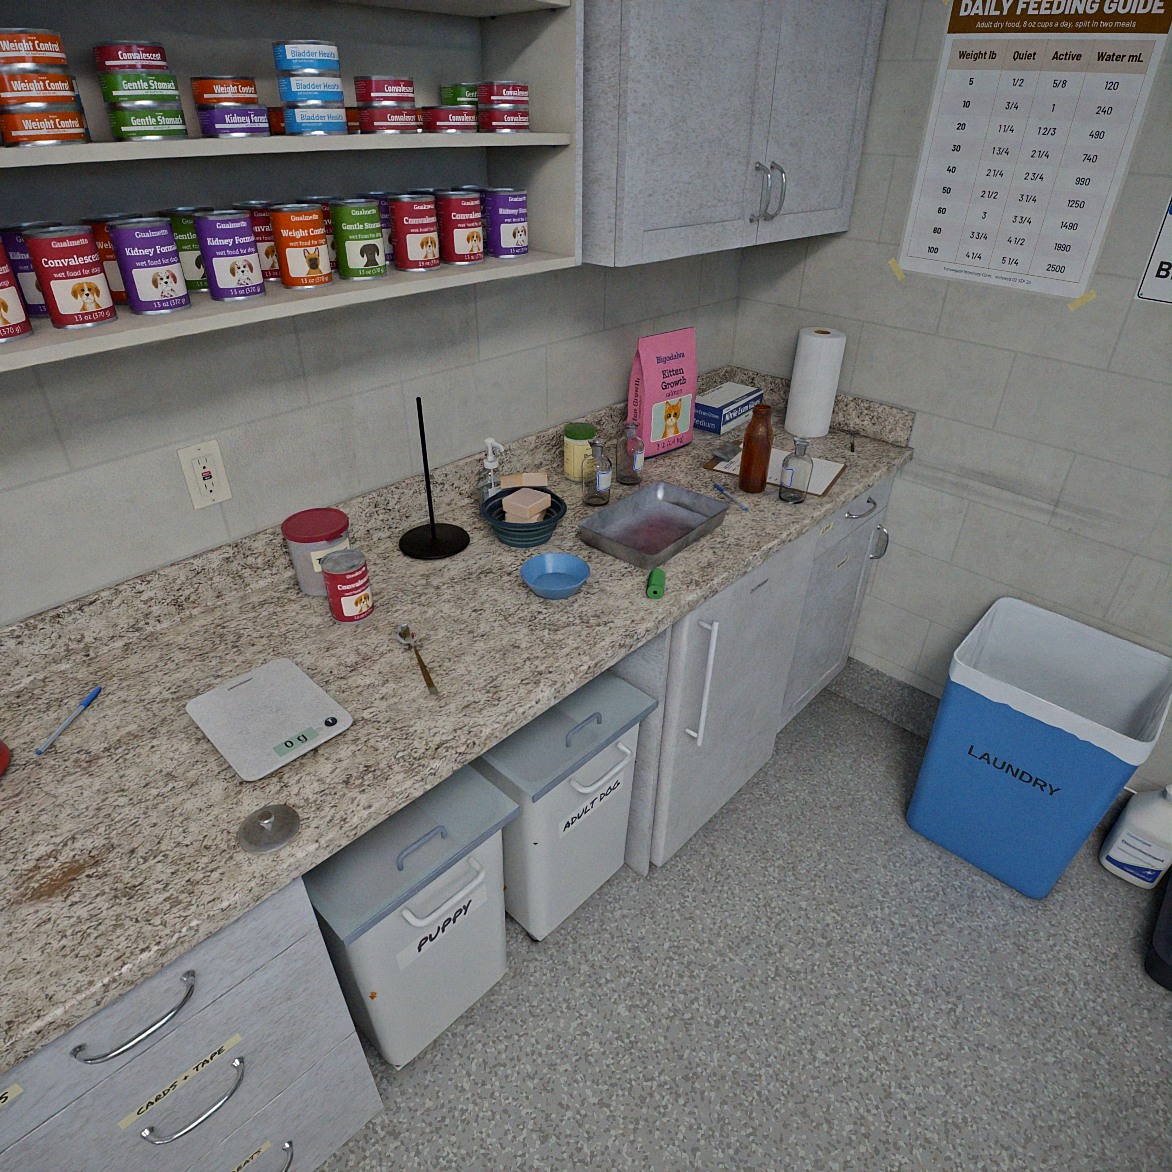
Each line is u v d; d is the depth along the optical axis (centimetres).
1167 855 177.9
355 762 100.9
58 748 101.7
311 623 128.3
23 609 111.3
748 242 159.4
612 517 159.8
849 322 201.0
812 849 197.7
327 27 109.9
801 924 178.8
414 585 139.1
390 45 117.9
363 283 110.5
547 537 152.9
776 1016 159.8
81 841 88.6
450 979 141.1
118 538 118.1
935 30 159.6
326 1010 109.2
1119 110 143.1
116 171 97.8
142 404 113.0
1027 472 184.1
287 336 126.0
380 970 122.0
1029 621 193.9
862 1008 161.2
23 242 87.4
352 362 137.1
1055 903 183.1
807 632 206.2
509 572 143.4
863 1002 162.3
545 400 178.5
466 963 143.2
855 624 235.8
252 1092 103.7
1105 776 156.7
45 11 85.4
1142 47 136.5
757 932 177.0
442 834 123.9
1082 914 180.3
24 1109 75.9
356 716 108.6
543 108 125.7
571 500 170.4
